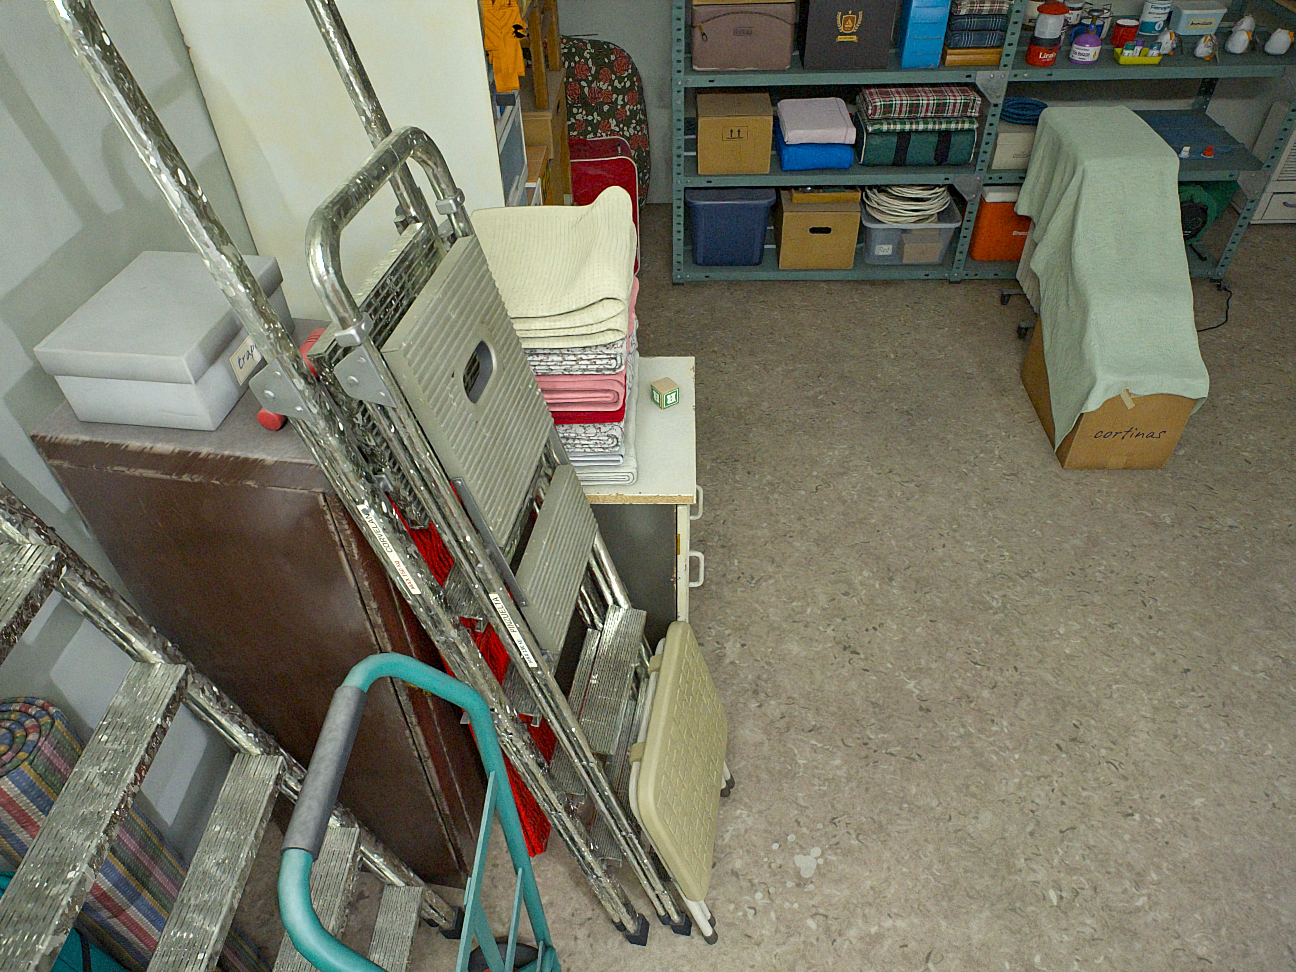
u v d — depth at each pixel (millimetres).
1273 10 3171
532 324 1327
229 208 1812
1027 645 2229
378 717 1411
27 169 1254
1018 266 3317
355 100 1066
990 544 2486
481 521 1089
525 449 1200
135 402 1067
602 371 1380
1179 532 2497
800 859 1848
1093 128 2781
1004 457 2753
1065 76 2989
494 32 1602
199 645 1362
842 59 3013
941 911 1763
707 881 1598
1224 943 1704
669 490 1510
